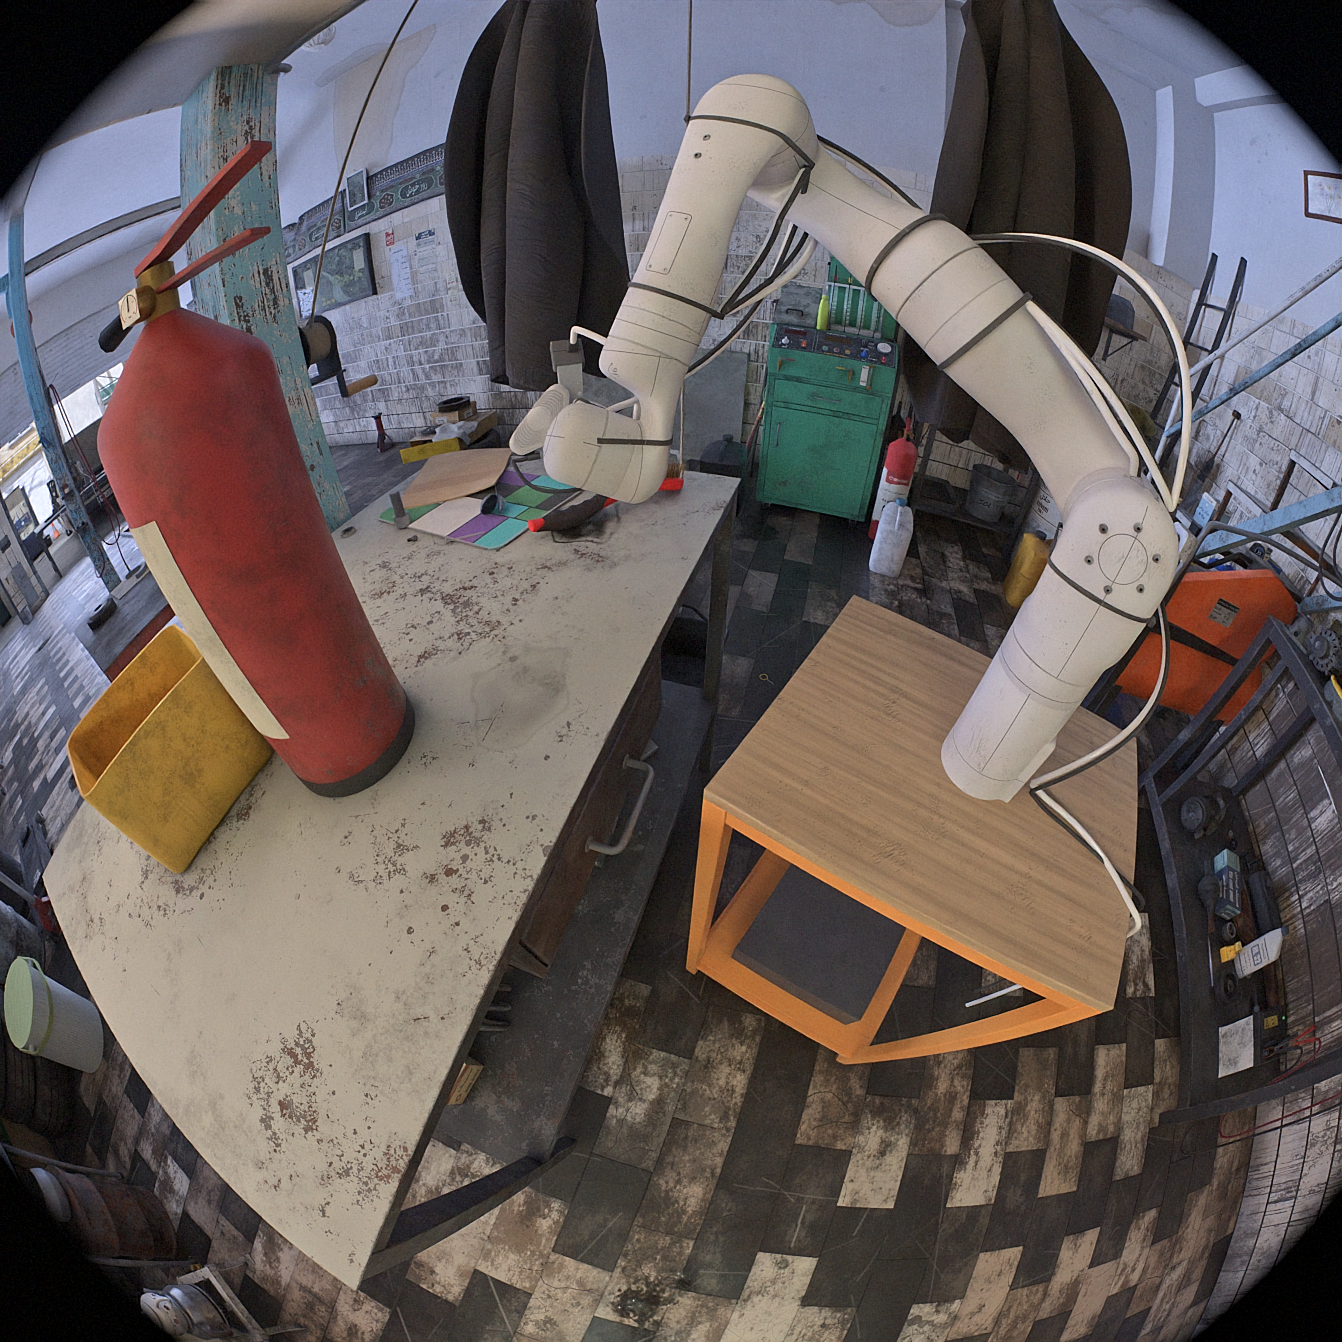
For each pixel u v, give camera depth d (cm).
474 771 43.4
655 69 139.7
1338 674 53.6
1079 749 47.9
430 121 168.8
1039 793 43.2
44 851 82.7
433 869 36.4
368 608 60.6
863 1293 46.3
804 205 27.2
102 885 27.0
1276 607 84.4
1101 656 28.8
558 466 35.7
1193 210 81.2
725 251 27.6
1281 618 85.0
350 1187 16.9
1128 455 22.6
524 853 38.1
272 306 48.6
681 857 132.1
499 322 52.5
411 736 45.6
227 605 24.3
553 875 41.2
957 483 284.6
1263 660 98.0
